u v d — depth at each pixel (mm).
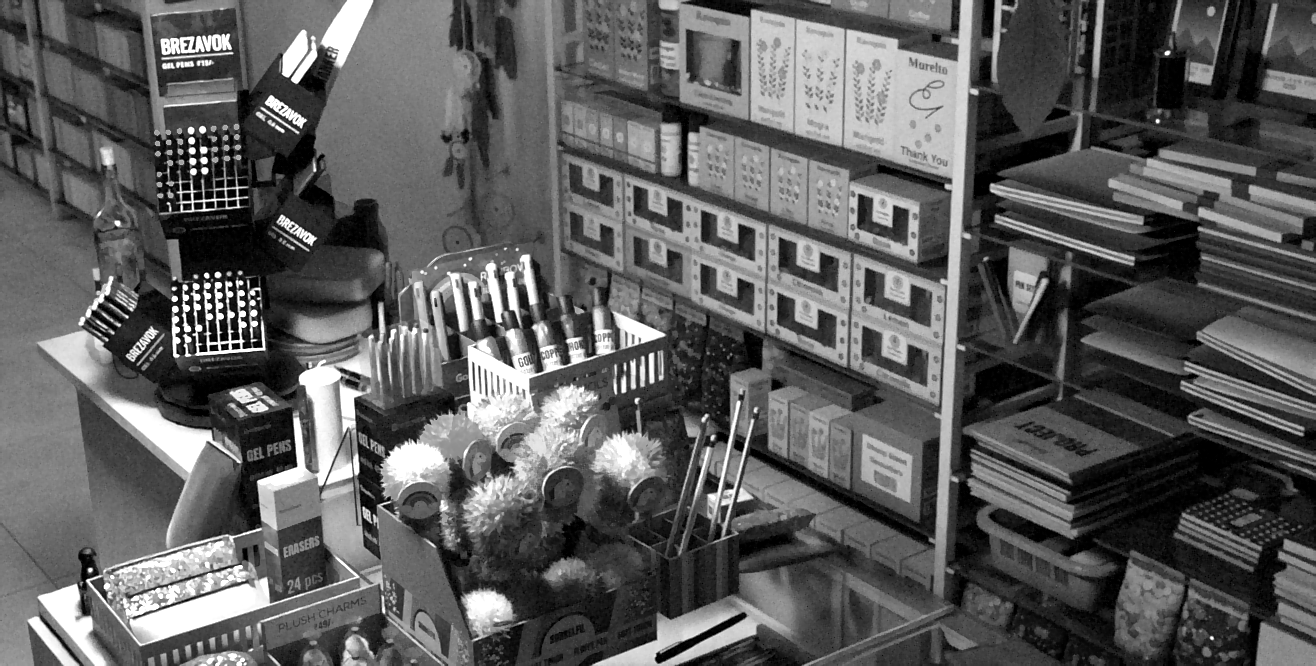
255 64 5618
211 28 2709
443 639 2083
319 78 2819
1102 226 2843
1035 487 2995
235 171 2619
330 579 2345
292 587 2314
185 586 2286
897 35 3115
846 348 3380
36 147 7167
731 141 3534
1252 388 2645
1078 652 3091
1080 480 2920
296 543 2299
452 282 2600
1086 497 2954
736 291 3624
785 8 3376
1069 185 2876
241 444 2389
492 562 2064
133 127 6001
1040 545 3107
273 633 2140
